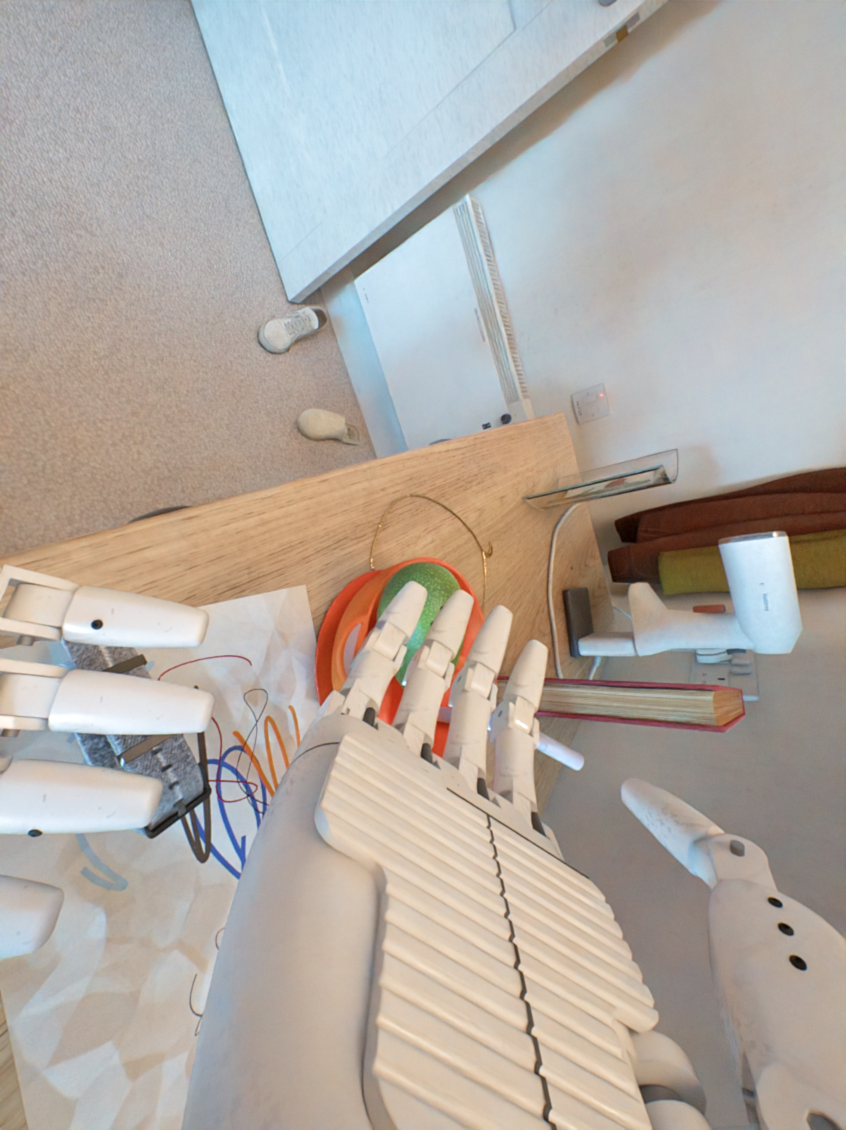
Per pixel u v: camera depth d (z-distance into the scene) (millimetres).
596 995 70
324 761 89
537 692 174
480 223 1152
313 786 82
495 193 1149
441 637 168
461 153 984
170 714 103
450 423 1349
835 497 883
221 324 1211
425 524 407
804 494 914
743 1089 73
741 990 77
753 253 923
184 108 1211
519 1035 56
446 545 429
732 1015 77
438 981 57
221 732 236
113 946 188
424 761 113
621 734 625
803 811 442
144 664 172
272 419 1300
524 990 62
